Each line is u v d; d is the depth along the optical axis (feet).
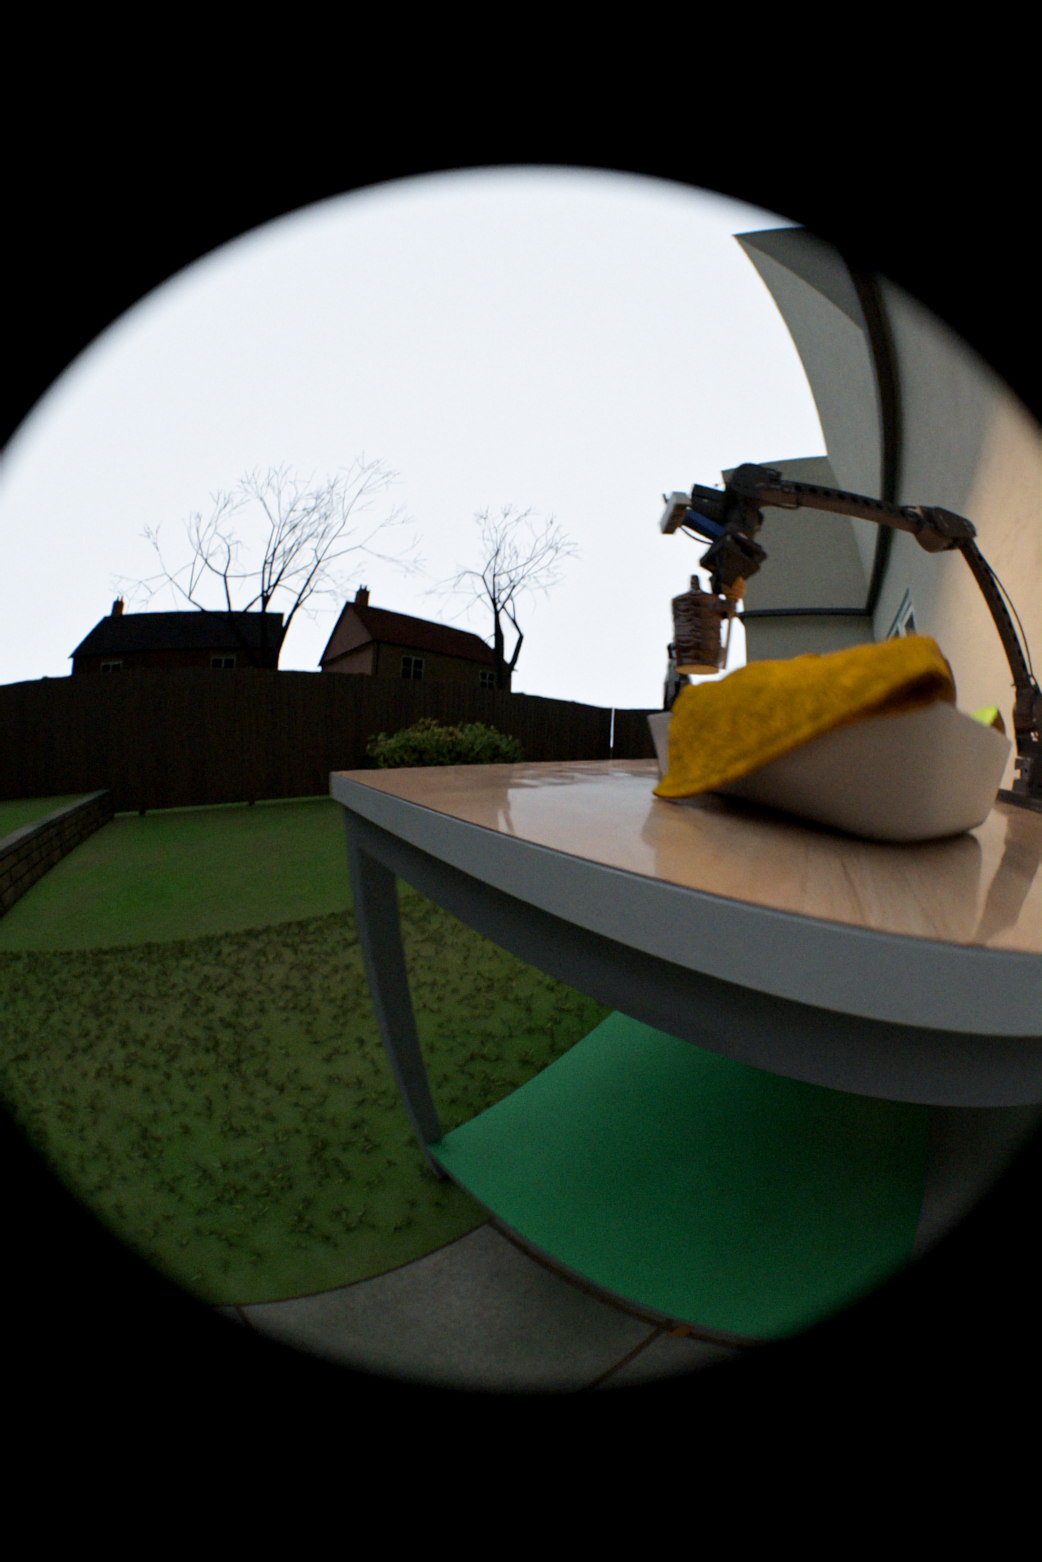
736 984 0.285
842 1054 0.190
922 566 2.648
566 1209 0.876
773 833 0.474
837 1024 0.203
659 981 0.349
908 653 0.255
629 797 0.792
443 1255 0.707
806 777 0.492
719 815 0.610
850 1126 0.861
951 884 0.201
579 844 0.424
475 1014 3.368
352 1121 1.716
